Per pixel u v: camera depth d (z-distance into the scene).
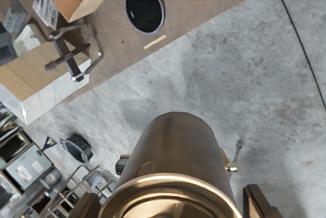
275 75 1.302
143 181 0.112
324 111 1.264
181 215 0.118
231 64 1.404
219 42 1.361
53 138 3.800
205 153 0.144
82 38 0.647
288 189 1.759
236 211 0.110
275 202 1.924
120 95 2.163
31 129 4.161
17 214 4.571
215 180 0.121
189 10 0.440
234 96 1.526
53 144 3.829
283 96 1.350
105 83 2.174
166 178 0.110
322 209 1.691
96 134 2.896
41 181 4.597
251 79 1.394
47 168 4.572
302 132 1.417
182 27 0.469
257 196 0.111
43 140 4.150
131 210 0.114
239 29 1.257
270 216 0.095
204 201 0.110
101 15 0.561
